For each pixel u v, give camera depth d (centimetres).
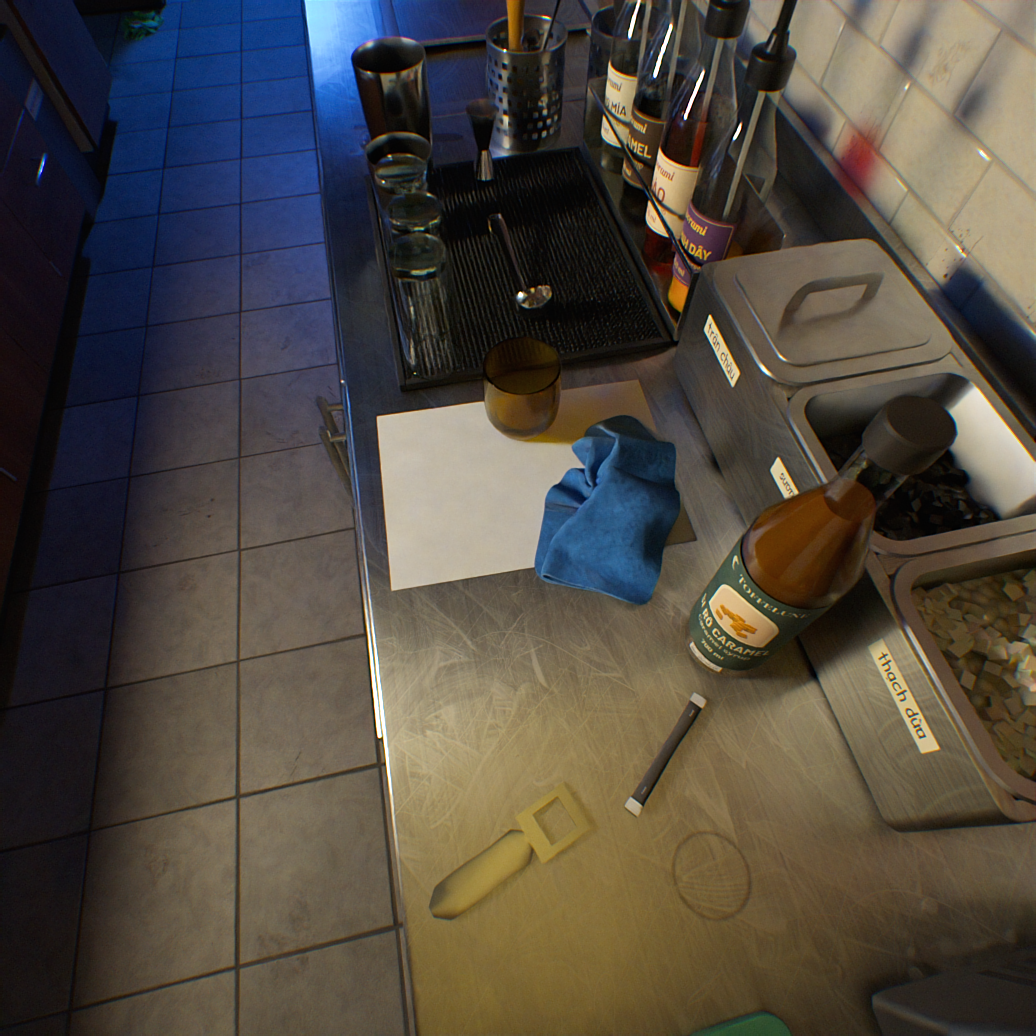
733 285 56.1
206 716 138.9
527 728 50.4
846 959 42.6
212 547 160.2
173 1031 111.3
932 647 39.4
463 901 44.1
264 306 205.0
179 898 121.5
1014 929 43.5
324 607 151.7
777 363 51.4
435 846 46.2
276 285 210.0
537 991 41.8
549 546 57.6
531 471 62.9
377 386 68.8
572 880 45.1
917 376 50.7
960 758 37.2
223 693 141.5
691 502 61.1
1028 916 43.8
